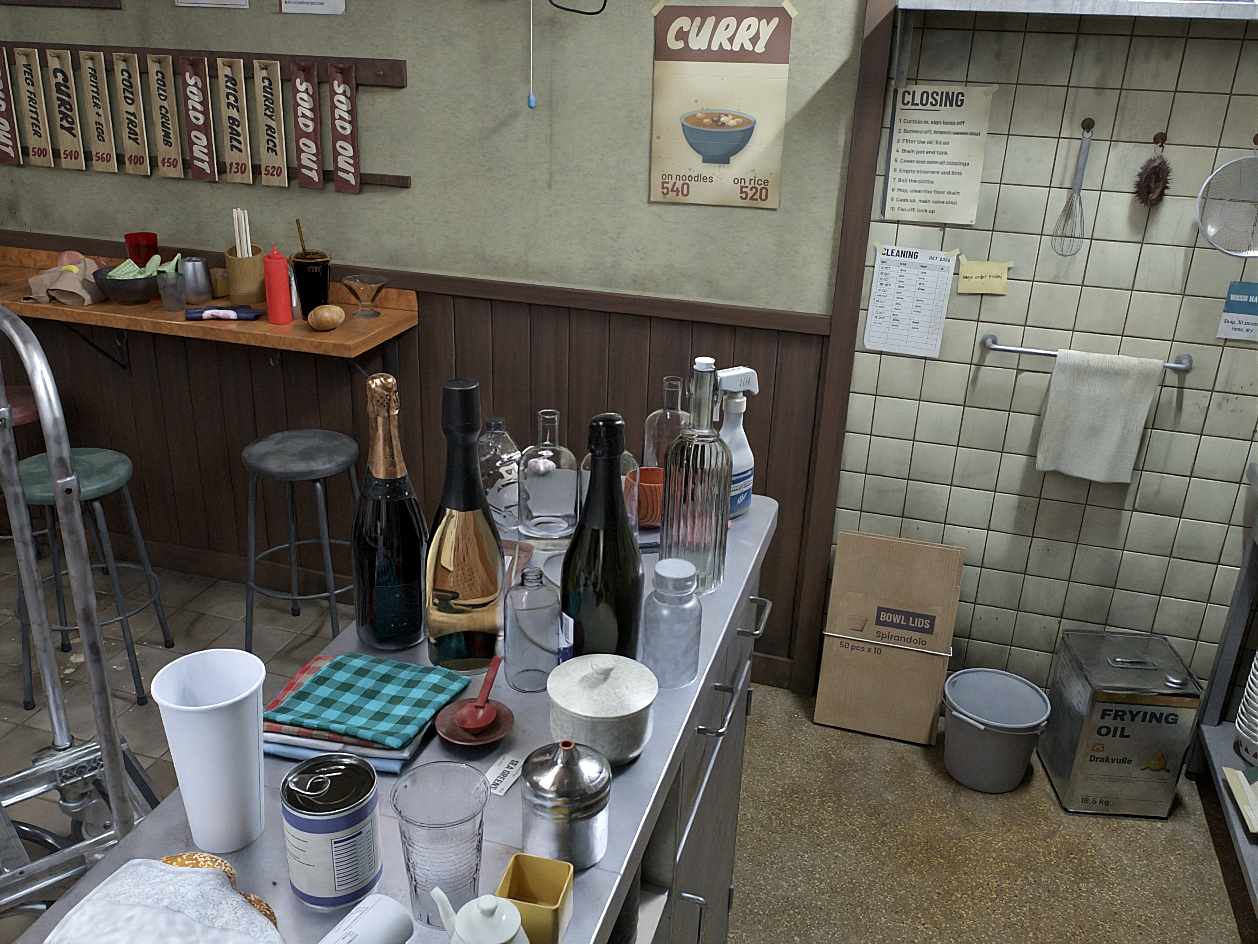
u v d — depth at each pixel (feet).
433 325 9.289
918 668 8.696
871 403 8.417
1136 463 7.994
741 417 5.137
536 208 8.644
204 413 10.349
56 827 7.641
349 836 2.835
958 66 7.395
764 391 8.635
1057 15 7.117
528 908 2.736
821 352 8.393
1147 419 7.860
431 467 9.815
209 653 3.097
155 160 9.445
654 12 7.839
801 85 7.734
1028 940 6.978
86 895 2.926
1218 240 7.313
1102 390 7.646
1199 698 7.651
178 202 9.594
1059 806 8.194
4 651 9.672
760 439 8.791
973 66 7.369
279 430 10.163
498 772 3.450
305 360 9.798
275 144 9.005
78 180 9.819
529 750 3.566
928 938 6.967
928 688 8.704
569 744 3.058
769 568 9.185
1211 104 7.044
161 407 10.479
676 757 3.635
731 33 7.739
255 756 3.035
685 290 8.528
